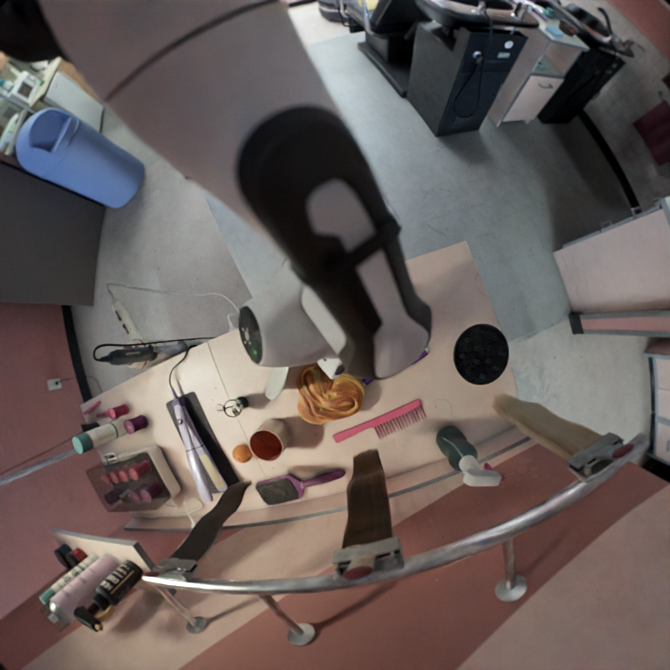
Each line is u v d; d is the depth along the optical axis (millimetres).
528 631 135
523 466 445
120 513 1477
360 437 625
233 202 114
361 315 179
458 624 192
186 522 654
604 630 74
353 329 189
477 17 446
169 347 652
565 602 142
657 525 134
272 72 76
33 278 1062
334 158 99
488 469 435
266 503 648
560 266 1305
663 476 977
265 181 97
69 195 1214
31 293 1061
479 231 1377
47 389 1294
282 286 277
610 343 1300
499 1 441
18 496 743
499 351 527
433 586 274
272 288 283
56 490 1049
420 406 605
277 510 630
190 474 680
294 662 189
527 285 1361
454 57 731
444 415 604
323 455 636
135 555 336
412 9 756
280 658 197
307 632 239
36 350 1274
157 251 1578
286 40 71
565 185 1281
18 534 603
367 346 209
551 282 1340
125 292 1620
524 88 874
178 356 664
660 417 1107
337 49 1380
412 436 613
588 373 1331
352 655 190
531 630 134
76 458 1338
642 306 758
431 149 1375
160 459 661
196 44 54
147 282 1594
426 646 176
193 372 661
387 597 282
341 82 1400
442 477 541
